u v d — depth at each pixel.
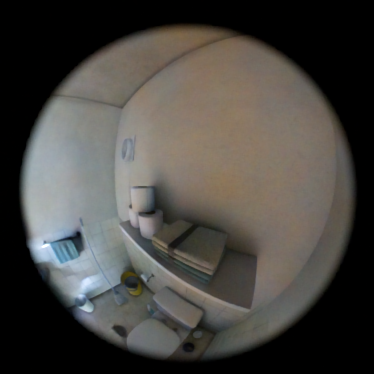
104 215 0.910
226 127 0.271
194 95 0.307
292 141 0.164
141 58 0.244
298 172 0.169
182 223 0.354
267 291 0.220
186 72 0.296
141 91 0.540
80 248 0.623
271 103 0.167
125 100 0.675
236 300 0.127
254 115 0.211
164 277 0.654
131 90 0.553
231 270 0.219
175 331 0.355
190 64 0.270
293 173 0.180
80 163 0.613
